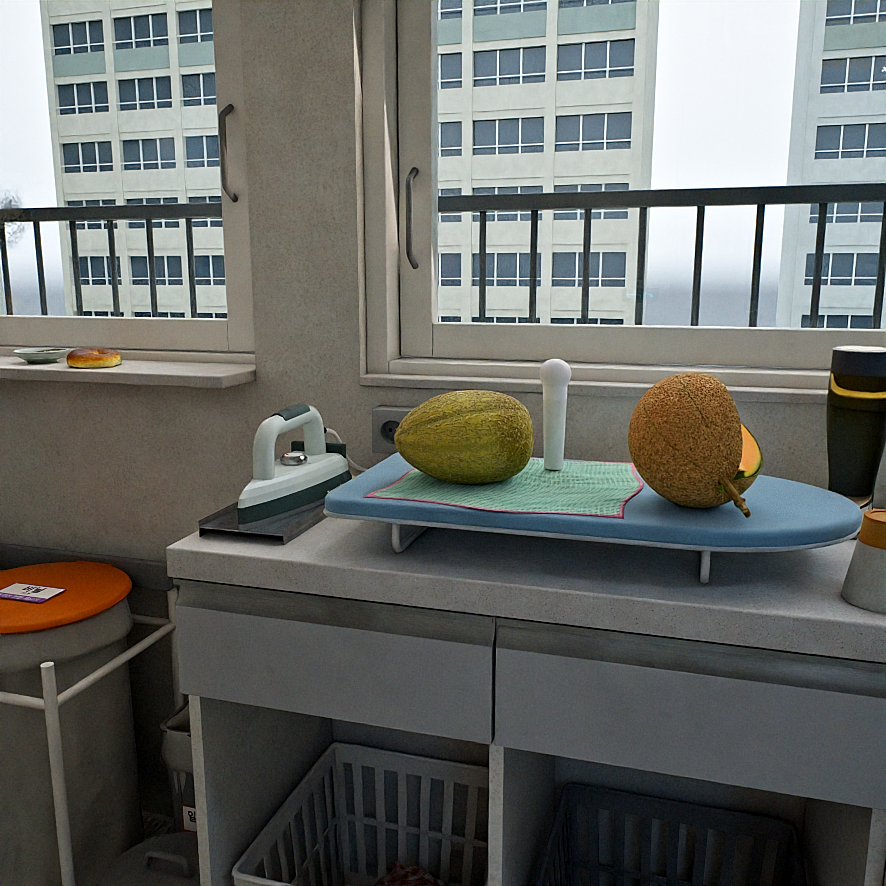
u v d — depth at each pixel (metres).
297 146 1.390
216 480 1.557
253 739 1.271
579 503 0.976
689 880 1.406
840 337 1.279
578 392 1.316
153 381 1.428
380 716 1.021
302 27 1.350
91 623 1.384
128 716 1.503
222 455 1.543
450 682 0.984
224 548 1.052
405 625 0.999
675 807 1.342
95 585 1.469
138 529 1.631
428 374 1.428
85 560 1.598
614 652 0.927
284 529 1.061
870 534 0.858
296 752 1.418
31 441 1.668
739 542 0.878
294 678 1.048
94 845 1.453
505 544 1.066
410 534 1.079
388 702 1.014
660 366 1.355
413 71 1.395
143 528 1.627
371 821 1.506
